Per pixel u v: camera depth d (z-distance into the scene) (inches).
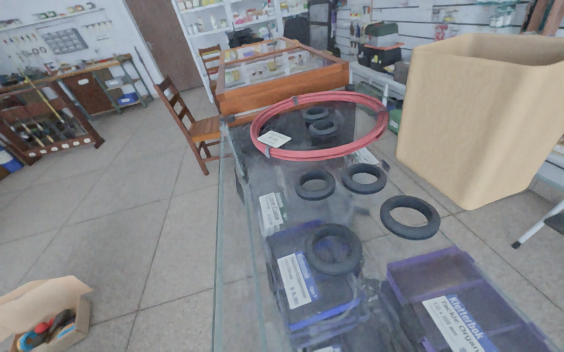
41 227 80.05
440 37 67.36
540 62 7.71
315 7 64.77
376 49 86.03
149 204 79.45
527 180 8.82
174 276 54.80
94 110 175.69
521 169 8.25
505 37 8.41
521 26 47.27
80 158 123.47
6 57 164.44
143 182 91.88
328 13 56.63
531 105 6.23
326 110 17.74
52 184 104.86
